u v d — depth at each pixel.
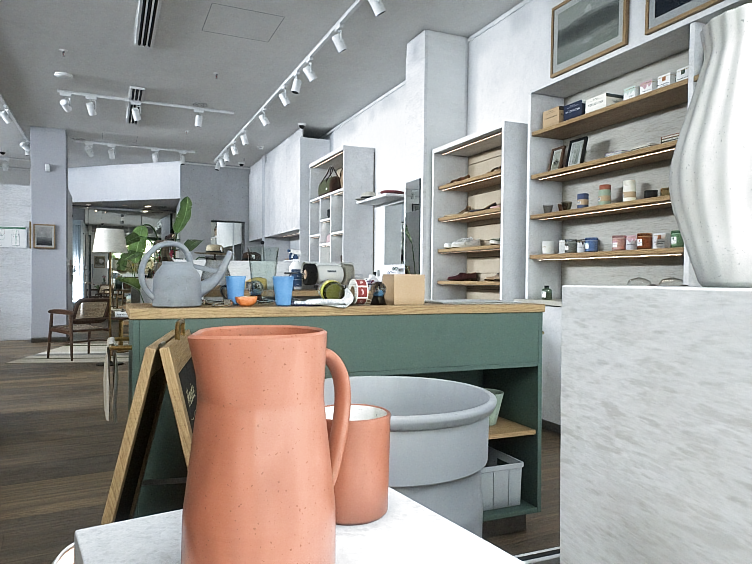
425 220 5.420
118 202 12.400
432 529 0.549
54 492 2.823
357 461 0.551
